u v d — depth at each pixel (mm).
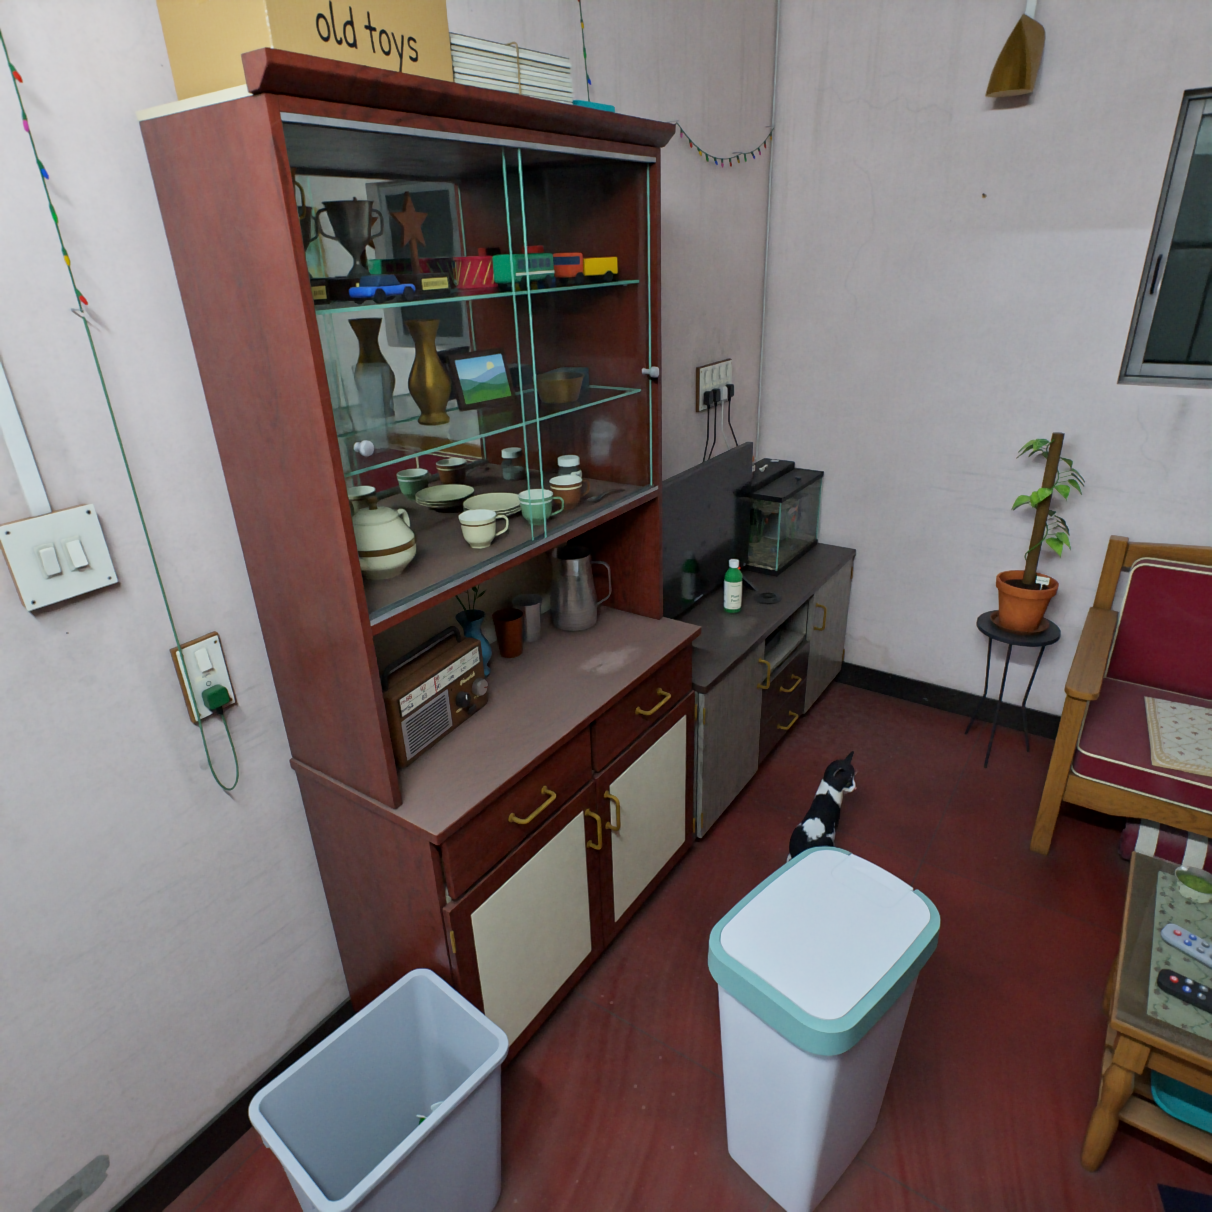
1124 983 1419
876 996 1239
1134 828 2224
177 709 1347
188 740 1376
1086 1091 1678
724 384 2719
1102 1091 1460
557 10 1728
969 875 2256
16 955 1217
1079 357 2390
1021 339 2459
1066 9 2124
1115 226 2229
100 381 1144
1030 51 2093
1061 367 2425
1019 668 2829
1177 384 2325
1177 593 2322
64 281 1082
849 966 1280
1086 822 2440
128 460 1198
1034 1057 1751
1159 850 2183
